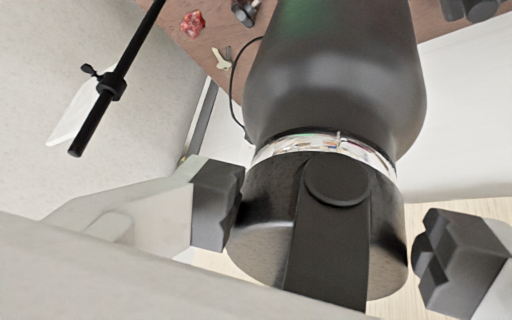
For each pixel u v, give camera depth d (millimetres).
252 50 535
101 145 554
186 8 489
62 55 523
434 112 401
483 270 61
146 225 64
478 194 326
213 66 584
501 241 63
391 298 306
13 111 452
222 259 460
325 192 72
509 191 312
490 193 320
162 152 663
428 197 353
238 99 650
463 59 415
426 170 370
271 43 121
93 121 290
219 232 74
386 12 119
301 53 106
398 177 386
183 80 750
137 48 339
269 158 92
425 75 437
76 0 560
